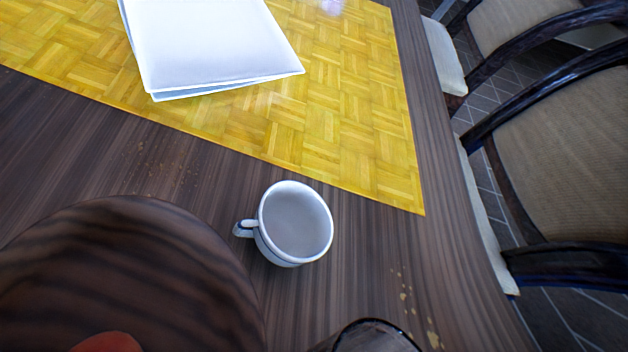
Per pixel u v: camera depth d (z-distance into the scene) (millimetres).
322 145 526
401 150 564
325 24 760
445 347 384
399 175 527
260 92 566
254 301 299
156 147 451
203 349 302
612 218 704
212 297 324
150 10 593
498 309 430
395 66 722
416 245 453
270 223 415
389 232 457
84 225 321
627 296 1419
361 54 718
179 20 596
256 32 632
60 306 299
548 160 797
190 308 321
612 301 1383
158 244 345
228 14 647
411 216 483
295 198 416
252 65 568
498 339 409
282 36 623
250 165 471
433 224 483
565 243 722
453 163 577
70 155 413
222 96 538
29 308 292
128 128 459
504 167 881
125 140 446
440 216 496
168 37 560
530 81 2357
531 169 816
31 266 295
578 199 736
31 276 296
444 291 421
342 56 696
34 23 535
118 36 566
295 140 519
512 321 427
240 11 664
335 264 409
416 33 844
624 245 682
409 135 593
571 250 718
